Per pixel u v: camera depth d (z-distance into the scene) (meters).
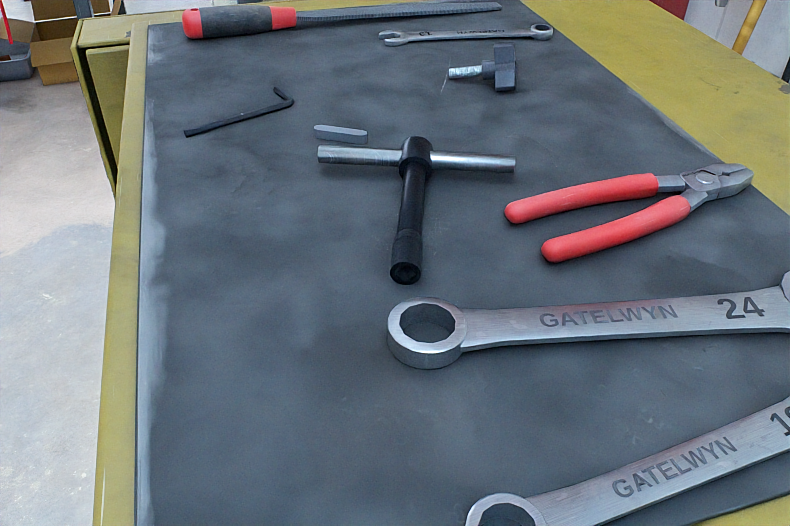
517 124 0.499
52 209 2.627
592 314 0.328
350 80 0.555
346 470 0.268
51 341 2.071
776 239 0.394
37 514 1.615
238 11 0.615
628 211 0.413
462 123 0.499
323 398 0.296
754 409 0.294
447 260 0.373
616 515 0.247
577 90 0.548
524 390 0.301
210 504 0.255
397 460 0.272
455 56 0.598
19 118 3.225
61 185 2.763
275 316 0.336
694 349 0.322
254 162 0.451
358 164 0.437
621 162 0.459
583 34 0.657
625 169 0.452
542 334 0.317
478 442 0.279
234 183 0.430
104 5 3.706
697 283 0.361
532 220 0.404
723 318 0.328
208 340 0.322
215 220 0.398
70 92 3.454
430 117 0.505
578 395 0.300
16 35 3.386
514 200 0.420
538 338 0.316
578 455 0.275
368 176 0.439
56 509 1.628
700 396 0.300
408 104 0.522
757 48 1.331
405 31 0.645
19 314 2.162
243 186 0.427
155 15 0.744
